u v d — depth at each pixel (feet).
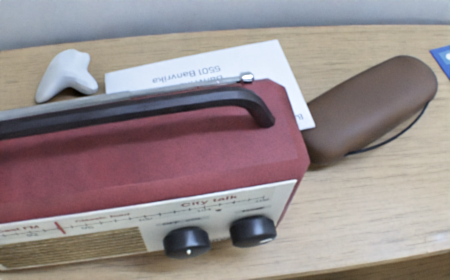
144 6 1.644
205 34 1.688
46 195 0.930
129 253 1.252
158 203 0.980
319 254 1.354
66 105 0.971
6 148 0.970
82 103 0.975
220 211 1.093
